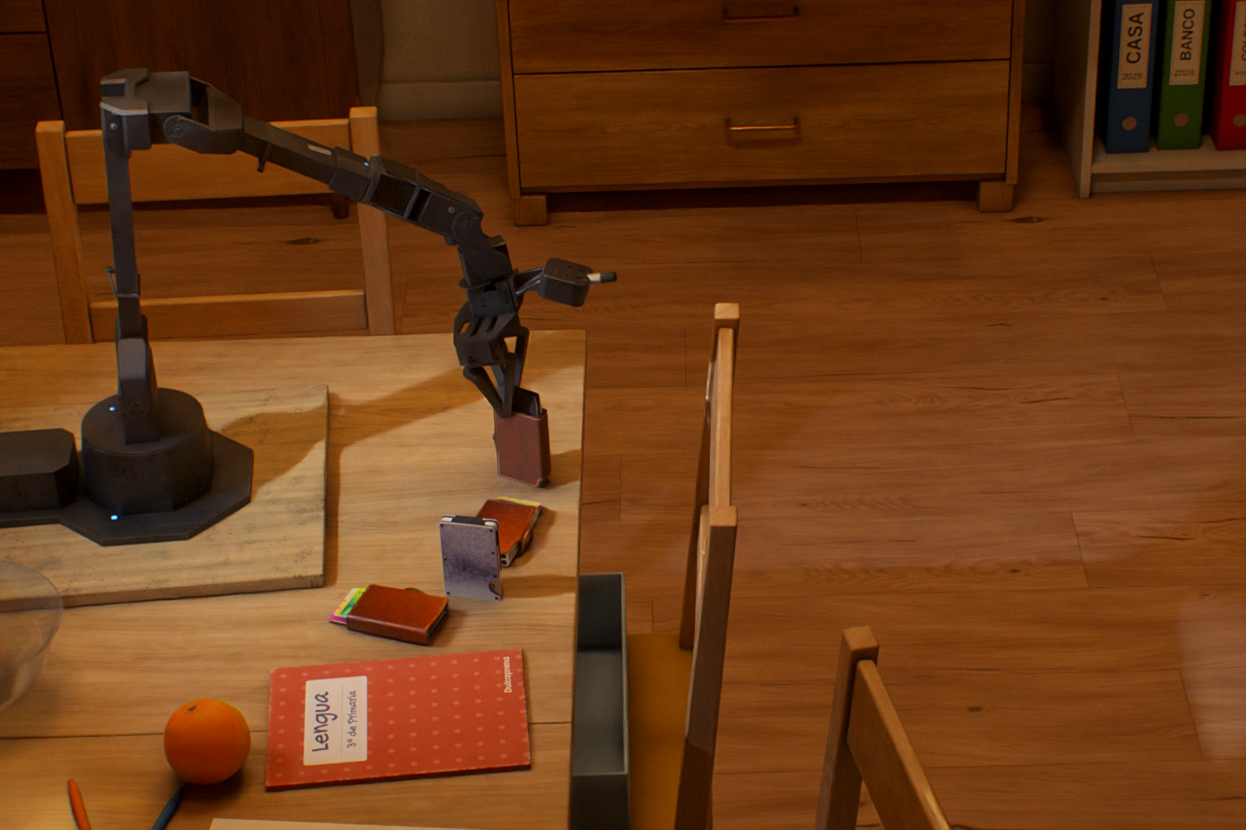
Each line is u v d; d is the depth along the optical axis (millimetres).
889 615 3822
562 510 2744
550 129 4708
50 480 2709
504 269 2670
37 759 2435
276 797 2382
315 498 2746
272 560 2657
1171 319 4486
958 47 4631
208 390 2959
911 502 4057
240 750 2373
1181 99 4797
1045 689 3671
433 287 4647
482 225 4830
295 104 4687
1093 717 3618
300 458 2809
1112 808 3463
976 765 3542
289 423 2867
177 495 2713
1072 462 4136
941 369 4374
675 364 4411
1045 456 4152
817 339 4464
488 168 5016
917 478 4111
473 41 5122
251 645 2569
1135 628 3780
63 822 2362
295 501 2742
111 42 4621
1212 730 3588
